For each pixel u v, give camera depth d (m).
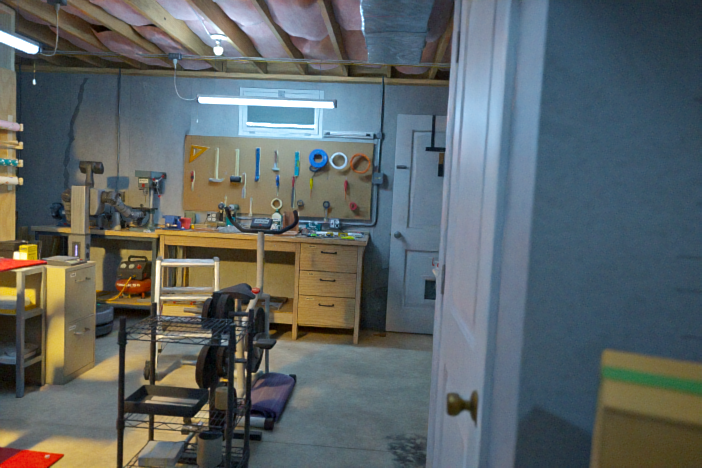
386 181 5.198
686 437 0.493
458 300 1.564
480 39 1.424
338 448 2.762
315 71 5.337
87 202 4.407
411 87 5.121
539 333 0.829
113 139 5.364
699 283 0.807
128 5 3.594
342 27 4.168
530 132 0.852
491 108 1.198
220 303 2.563
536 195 0.816
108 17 3.902
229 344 2.116
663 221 0.805
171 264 3.765
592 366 0.827
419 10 2.652
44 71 5.430
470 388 1.269
